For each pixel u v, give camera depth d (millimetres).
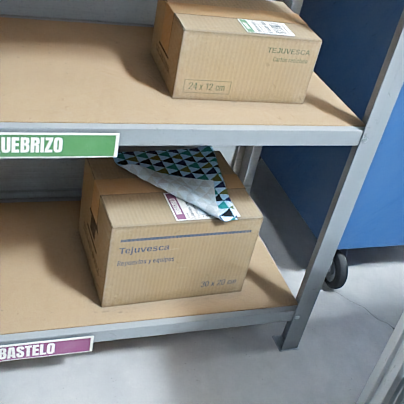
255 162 1606
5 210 1396
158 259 1184
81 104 955
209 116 1001
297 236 1726
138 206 1162
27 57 1053
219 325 1260
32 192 1457
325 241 1198
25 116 895
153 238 1147
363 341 1441
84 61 1081
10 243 1312
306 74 1067
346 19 1360
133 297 1222
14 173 1413
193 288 1265
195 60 996
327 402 1279
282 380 1304
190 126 963
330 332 1445
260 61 1028
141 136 937
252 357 1340
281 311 1297
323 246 1205
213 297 1292
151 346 1313
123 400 1193
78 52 1107
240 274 1287
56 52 1090
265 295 1327
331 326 1462
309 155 1524
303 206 1558
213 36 979
